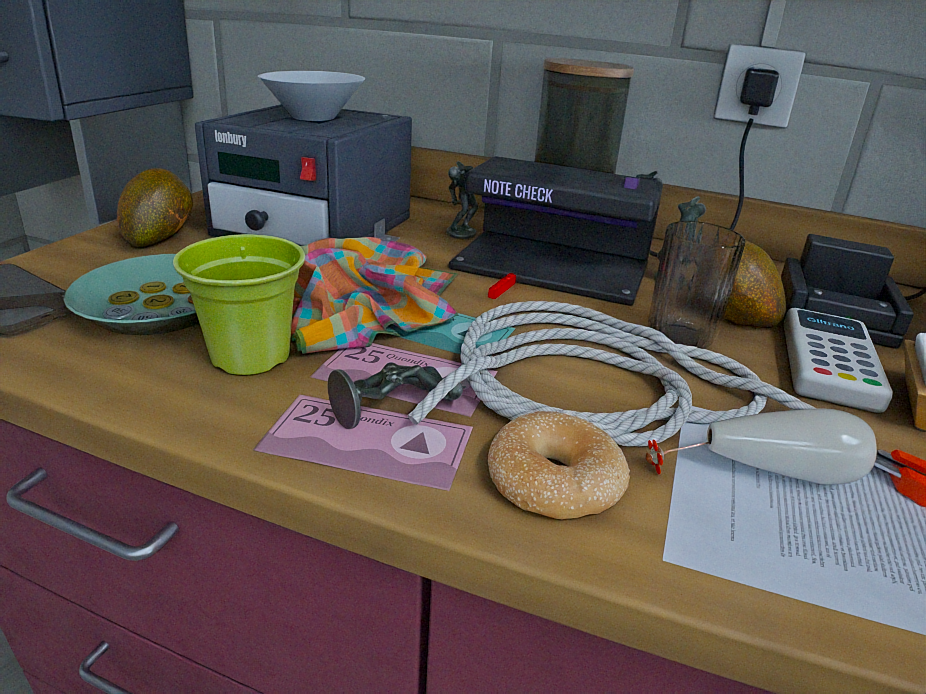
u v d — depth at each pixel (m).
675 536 0.361
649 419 0.442
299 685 0.506
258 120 0.703
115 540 0.446
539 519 0.368
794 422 0.392
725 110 0.740
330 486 0.381
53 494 0.517
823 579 0.337
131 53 0.873
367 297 0.567
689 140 0.780
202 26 0.947
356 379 0.485
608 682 0.373
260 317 0.457
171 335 0.529
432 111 0.882
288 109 0.709
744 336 0.594
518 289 0.656
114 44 0.843
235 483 0.391
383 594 0.412
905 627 0.310
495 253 0.715
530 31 0.791
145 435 0.411
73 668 0.682
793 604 0.322
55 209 1.240
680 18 0.727
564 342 0.561
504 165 0.706
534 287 0.663
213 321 0.454
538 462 0.373
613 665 0.365
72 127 0.862
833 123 0.715
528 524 0.364
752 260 0.581
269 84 0.680
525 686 0.402
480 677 0.415
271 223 0.691
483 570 0.346
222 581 0.477
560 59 0.735
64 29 0.769
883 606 0.322
